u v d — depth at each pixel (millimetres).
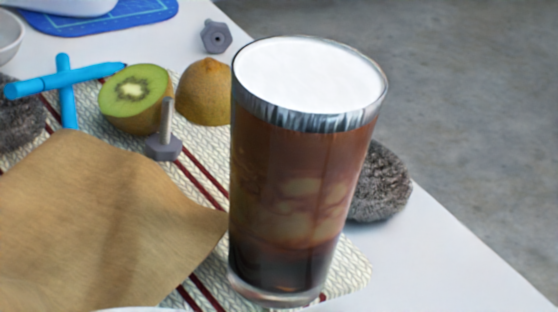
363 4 2852
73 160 861
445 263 870
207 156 934
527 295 852
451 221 911
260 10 2769
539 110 2562
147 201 814
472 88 2602
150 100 914
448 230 902
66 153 864
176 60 1050
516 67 2698
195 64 977
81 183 851
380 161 897
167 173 910
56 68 996
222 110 963
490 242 2177
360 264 852
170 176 908
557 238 2210
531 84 2645
